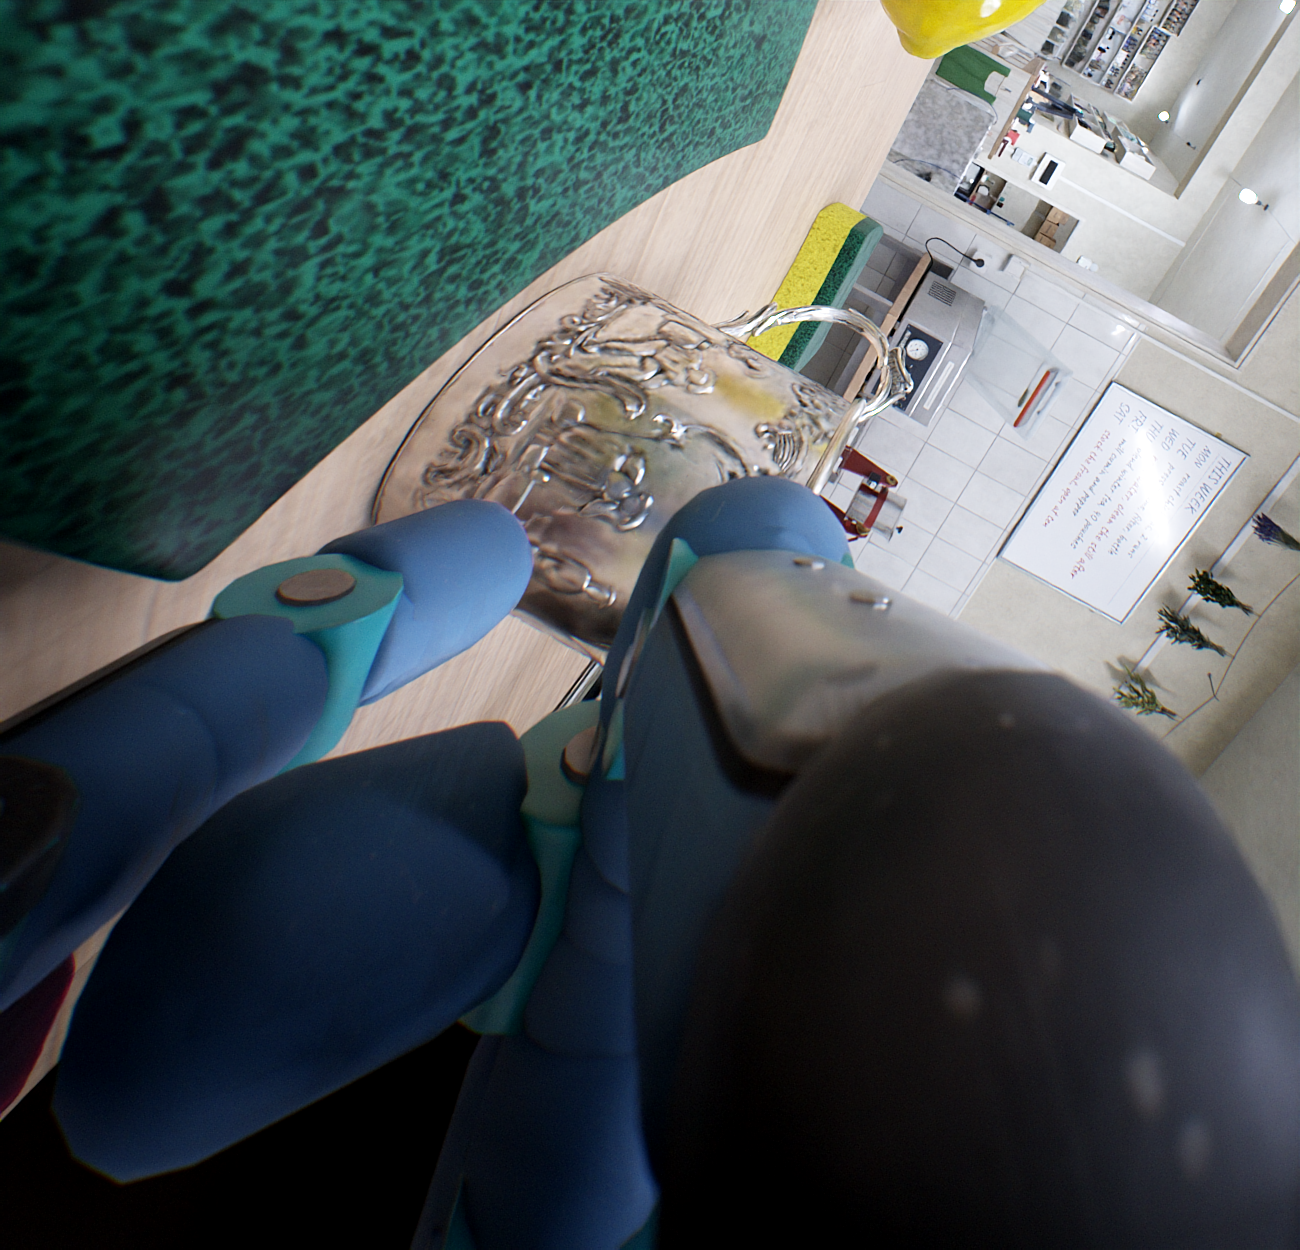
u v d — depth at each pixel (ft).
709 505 0.173
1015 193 37.956
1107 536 9.230
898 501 8.170
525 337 0.383
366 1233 0.344
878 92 1.014
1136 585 9.345
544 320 0.394
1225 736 9.749
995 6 0.523
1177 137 31.399
